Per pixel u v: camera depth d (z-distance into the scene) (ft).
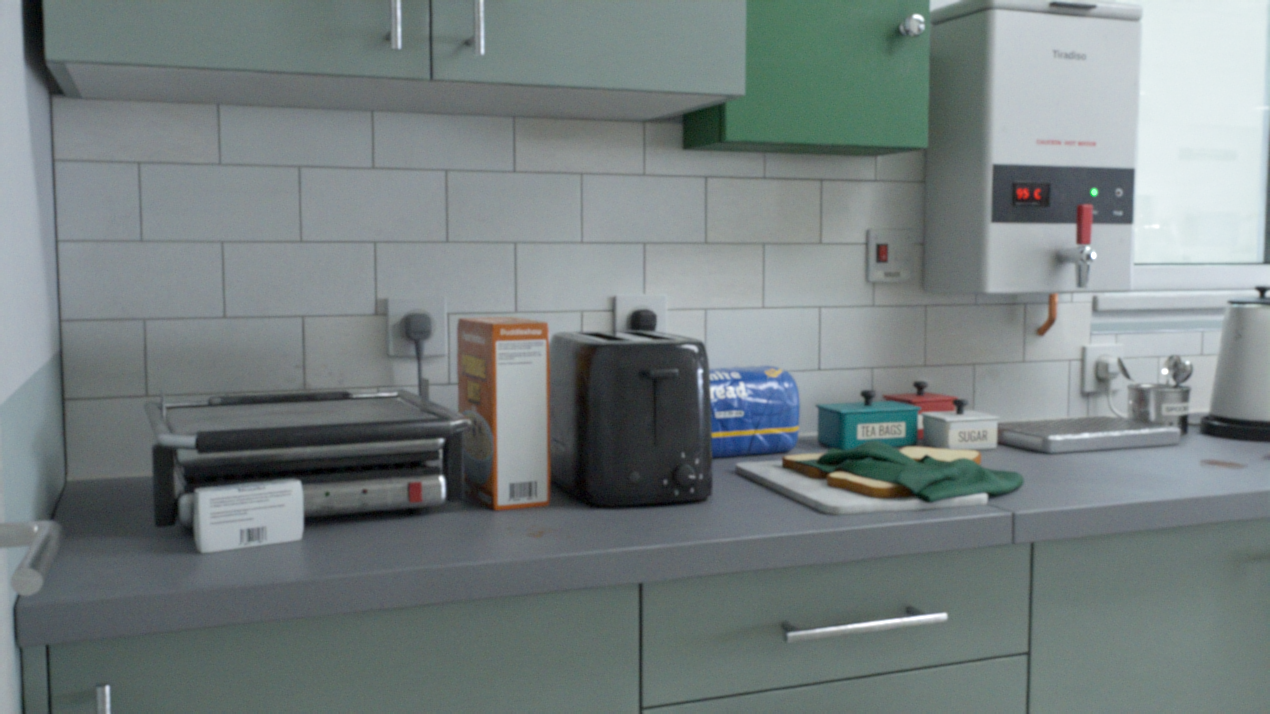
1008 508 4.636
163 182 5.261
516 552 3.953
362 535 4.192
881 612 4.548
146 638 3.619
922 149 6.621
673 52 4.934
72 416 5.207
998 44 6.081
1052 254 6.306
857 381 6.594
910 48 5.976
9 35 3.756
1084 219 6.150
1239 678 5.235
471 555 3.913
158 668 3.638
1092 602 4.909
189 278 5.330
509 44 4.689
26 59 4.231
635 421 4.593
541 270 5.903
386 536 4.177
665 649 4.238
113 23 4.187
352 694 3.855
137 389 5.291
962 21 6.256
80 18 4.149
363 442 4.139
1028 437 5.981
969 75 6.217
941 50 6.431
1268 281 8.202
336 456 4.330
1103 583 4.921
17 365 3.672
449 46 4.607
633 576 4.028
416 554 3.926
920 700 4.644
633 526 4.330
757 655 4.372
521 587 3.891
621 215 6.029
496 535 4.191
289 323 5.499
